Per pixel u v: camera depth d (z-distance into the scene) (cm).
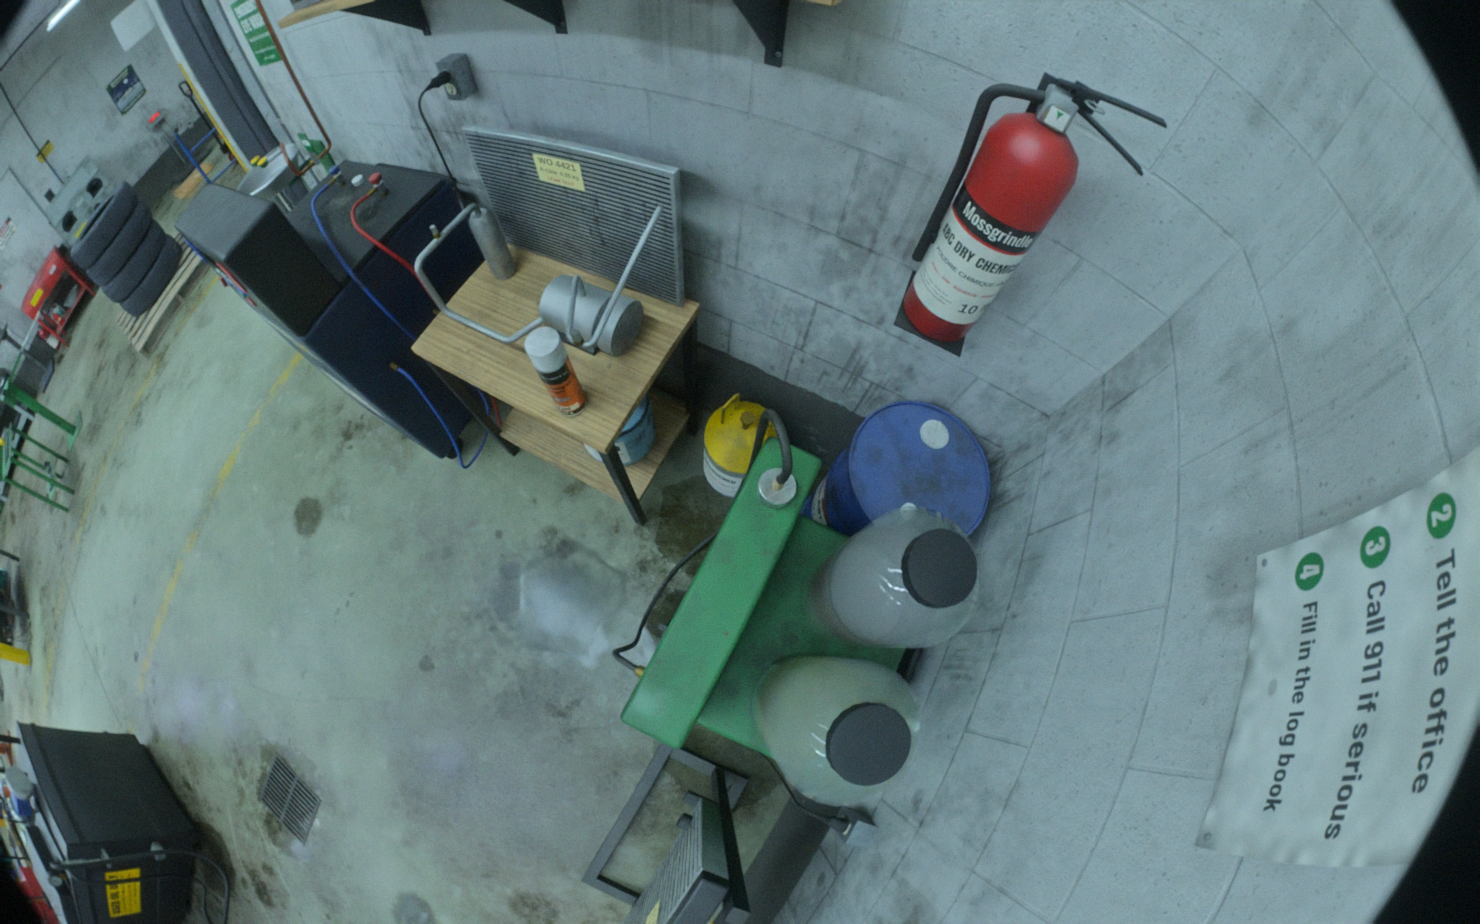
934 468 105.4
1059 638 59.4
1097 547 60.2
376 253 95.8
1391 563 10.3
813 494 145.9
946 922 41.2
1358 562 14.4
